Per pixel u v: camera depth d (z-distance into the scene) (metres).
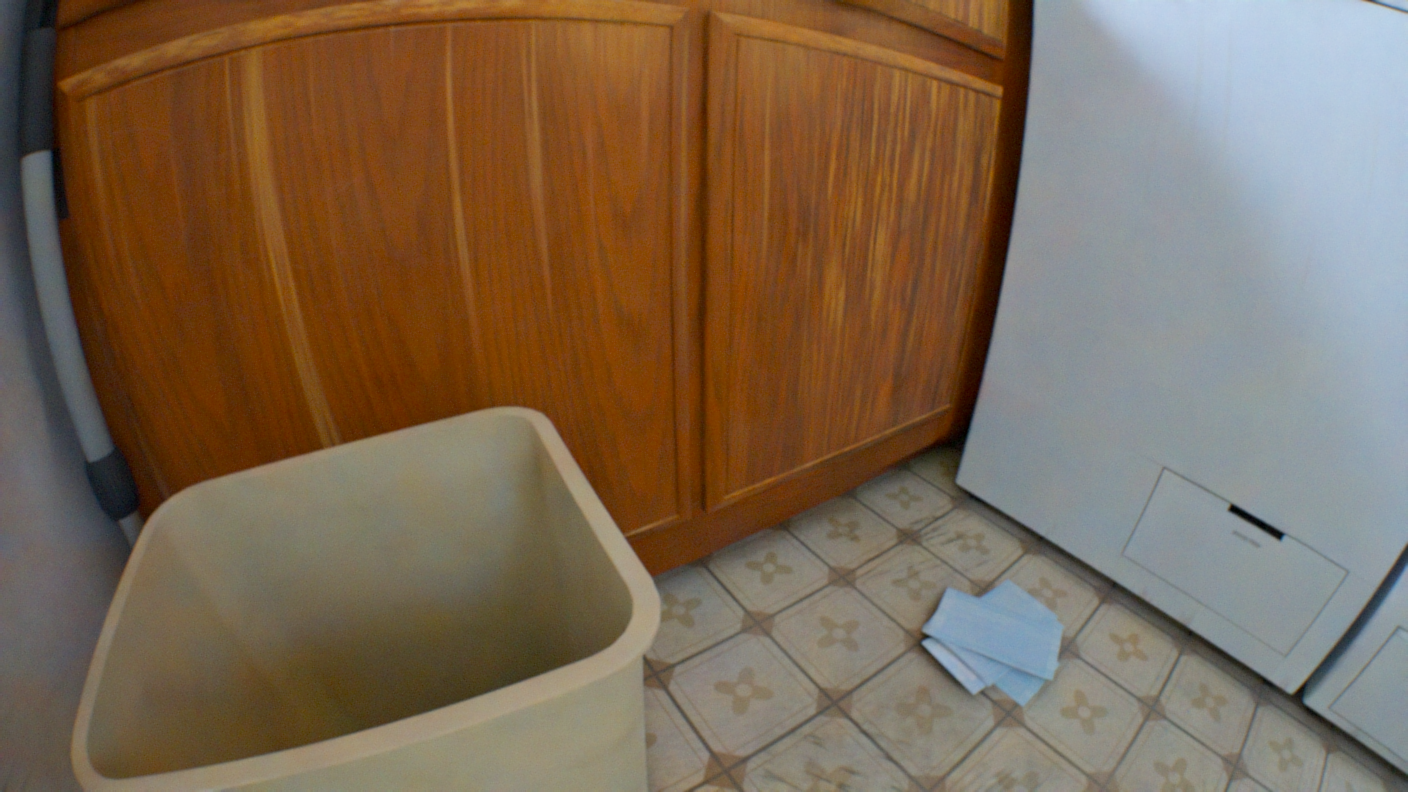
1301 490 0.422
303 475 0.283
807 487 0.736
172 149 0.201
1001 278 0.828
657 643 0.639
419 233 0.331
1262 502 0.470
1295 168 0.356
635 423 0.506
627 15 0.343
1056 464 0.736
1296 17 0.281
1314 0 0.252
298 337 0.304
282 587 0.292
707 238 0.477
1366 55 0.228
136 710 0.128
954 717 0.534
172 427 0.260
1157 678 0.535
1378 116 0.245
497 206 0.356
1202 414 0.530
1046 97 0.594
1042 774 0.450
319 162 0.270
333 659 0.329
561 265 0.403
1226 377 0.494
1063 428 0.715
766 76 0.430
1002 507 0.839
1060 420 0.717
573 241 0.401
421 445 0.324
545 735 0.189
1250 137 0.390
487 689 0.421
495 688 0.426
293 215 0.273
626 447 0.511
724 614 0.687
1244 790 0.353
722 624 0.671
